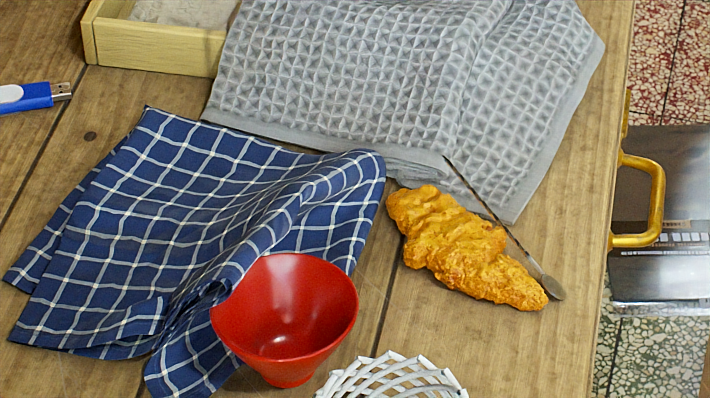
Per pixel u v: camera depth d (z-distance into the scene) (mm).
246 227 914
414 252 940
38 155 1014
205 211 961
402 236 974
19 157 1012
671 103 2447
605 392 2016
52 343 892
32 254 943
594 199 1006
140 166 999
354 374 828
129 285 917
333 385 820
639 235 1175
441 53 1011
